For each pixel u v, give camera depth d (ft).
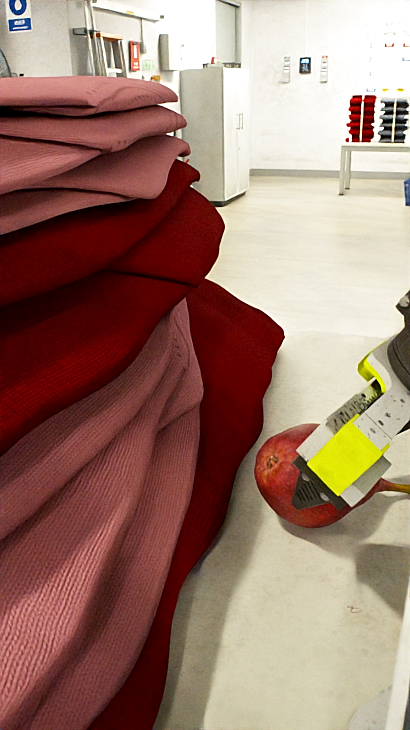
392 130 21.911
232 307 2.196
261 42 26.719
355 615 1.163
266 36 26.564
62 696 0.770
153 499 1.111
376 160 26.942
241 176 22.495
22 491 0.850
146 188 1.298
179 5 19.421
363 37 25.314
